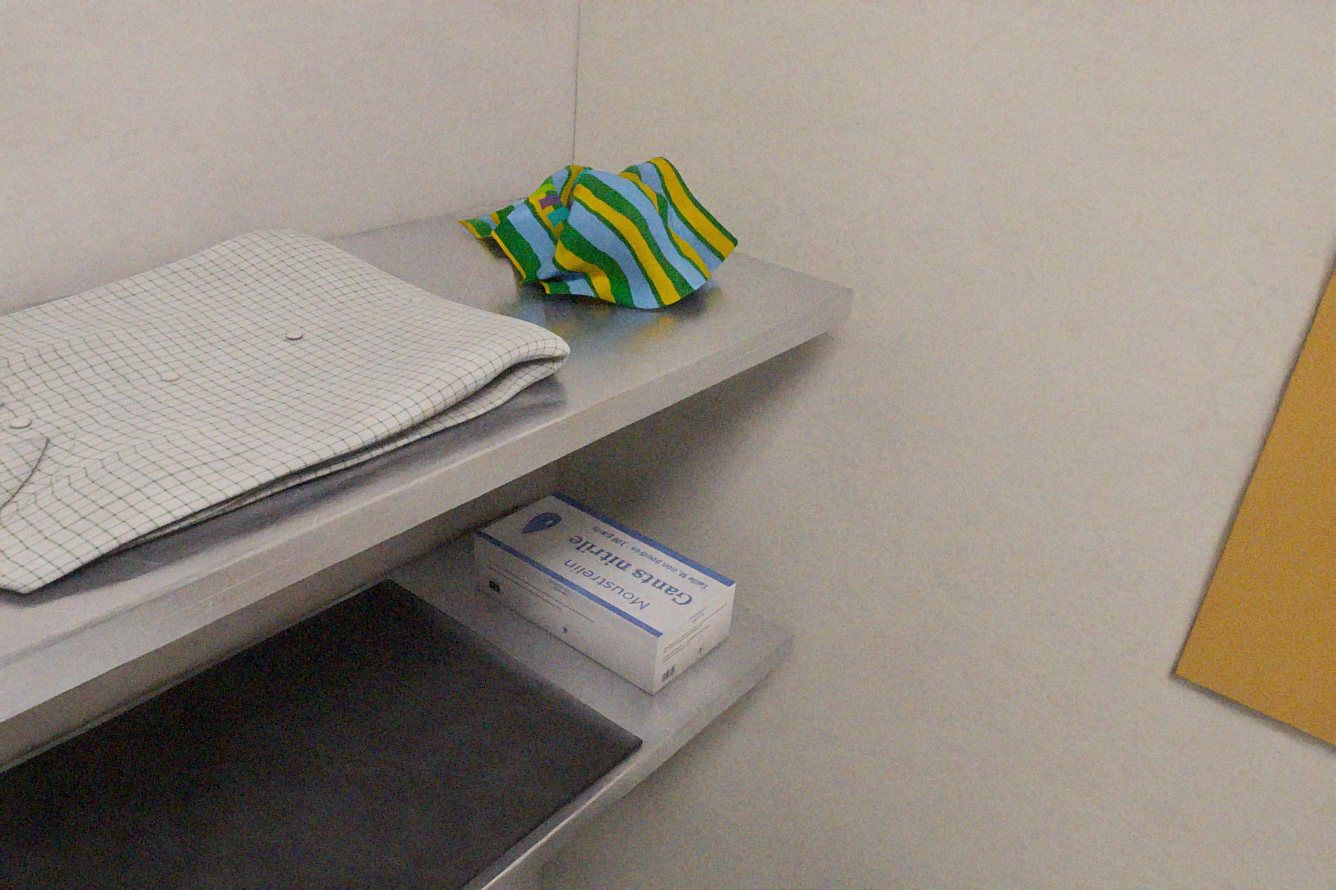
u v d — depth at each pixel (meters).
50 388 0.597
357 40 0.861
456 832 0.808
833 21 0.880
